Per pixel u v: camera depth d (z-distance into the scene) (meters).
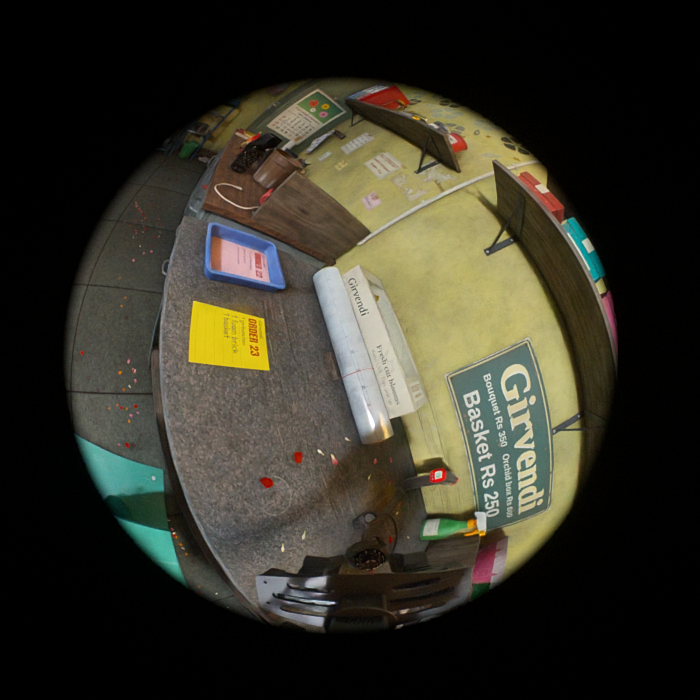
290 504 0.272
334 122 0.902
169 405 0.201
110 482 0.332
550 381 0.403
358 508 0.372
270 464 0.282
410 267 0.687
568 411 0.348
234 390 0.287
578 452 0.286
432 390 0.635
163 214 0.920
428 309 0.651
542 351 0.426
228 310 0.326
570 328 0.337
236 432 0.263
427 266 0.651
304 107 0.700
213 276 0.304
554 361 0.397
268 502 0.248
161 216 0.905
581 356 0.300
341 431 0.435
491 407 0.509
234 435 0.259
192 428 0.215
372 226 0.777
